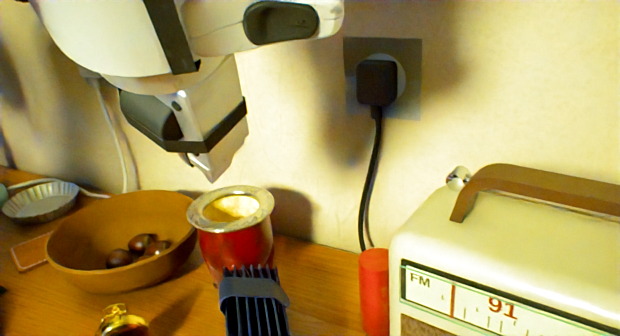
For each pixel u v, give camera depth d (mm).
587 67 389
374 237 569
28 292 572
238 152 614
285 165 586
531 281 282
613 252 292
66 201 759
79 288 521
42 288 576
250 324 402
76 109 735
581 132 412
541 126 426
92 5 173
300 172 579
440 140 476
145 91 232
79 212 603
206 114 261
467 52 428
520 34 401
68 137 778
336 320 491
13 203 742
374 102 465
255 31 206
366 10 454
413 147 494
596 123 404
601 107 397
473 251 305
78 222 600
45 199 770
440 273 310
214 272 539
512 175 303
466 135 462
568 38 386
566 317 271
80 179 816
